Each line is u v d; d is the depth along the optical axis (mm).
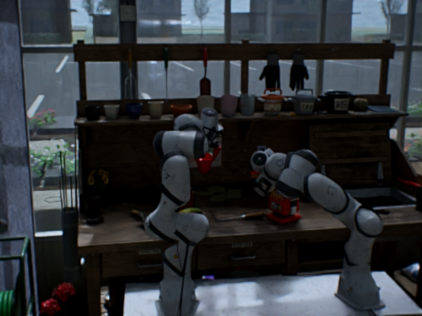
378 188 3350
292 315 2240
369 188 3344
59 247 3463
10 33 2757
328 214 2889
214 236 2589
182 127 2253
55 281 3507
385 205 3190
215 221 2780
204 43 3197
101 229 2665
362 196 3340
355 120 3486
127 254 2585
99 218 2741
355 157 3341
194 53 3199
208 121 2598
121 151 3239
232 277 2945
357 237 2286
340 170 3322
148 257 2609
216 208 2975
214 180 3392
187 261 2264
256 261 2724
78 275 3256
